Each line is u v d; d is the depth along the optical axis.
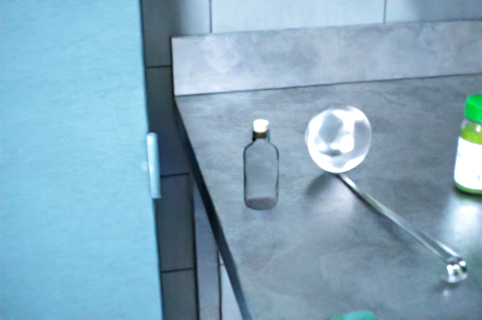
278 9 1.149
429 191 0.819
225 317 1.388
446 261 0.635
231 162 0.903
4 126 0.665
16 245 0.720
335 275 0.664
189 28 1.133
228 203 0.801
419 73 1.208
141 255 0.755
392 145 0.945
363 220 0.760
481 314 0.602
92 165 0.700
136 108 0.685
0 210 0.701
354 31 1.153
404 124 1.014
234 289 0.698
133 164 0.709
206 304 1.280
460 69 1.221
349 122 0.885
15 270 0.732
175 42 1.101
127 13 0.645
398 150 0.929
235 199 0.810
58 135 0.680
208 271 1.251
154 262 0.761
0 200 0.696
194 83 1.136
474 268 0.668
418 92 1.142
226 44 1.119
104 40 0.651
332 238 0.727
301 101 1.109
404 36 1.174
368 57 1.177
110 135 0.691
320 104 1.095
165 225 1.275
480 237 0.721
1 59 0.639
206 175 0.869
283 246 0.714
